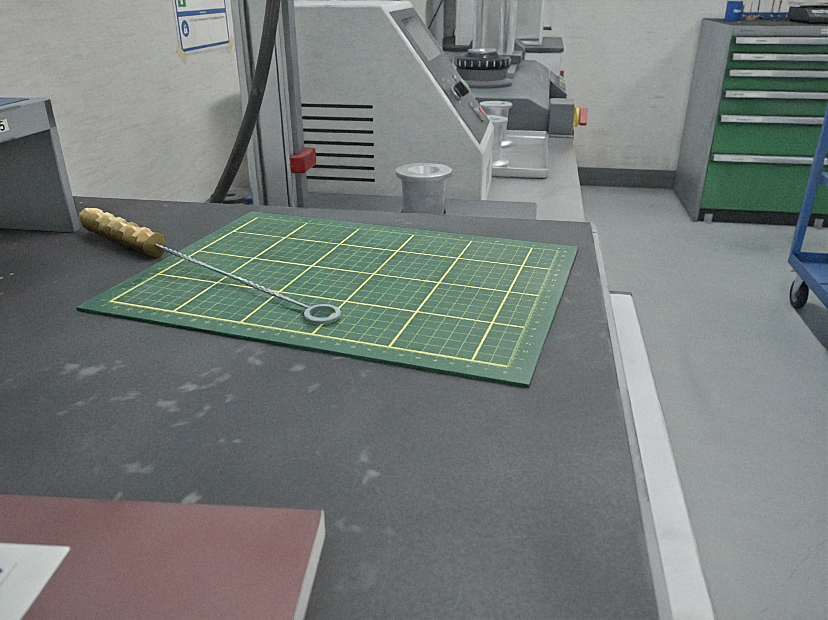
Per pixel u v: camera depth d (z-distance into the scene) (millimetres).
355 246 550
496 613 233
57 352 399
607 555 256
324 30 1166
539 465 304
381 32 1150
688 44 3965
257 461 307
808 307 2760
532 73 2456
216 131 1316
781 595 1469
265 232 581
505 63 2122
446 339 406
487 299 457
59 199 578
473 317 432
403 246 549
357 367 382
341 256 530
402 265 512
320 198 1224
